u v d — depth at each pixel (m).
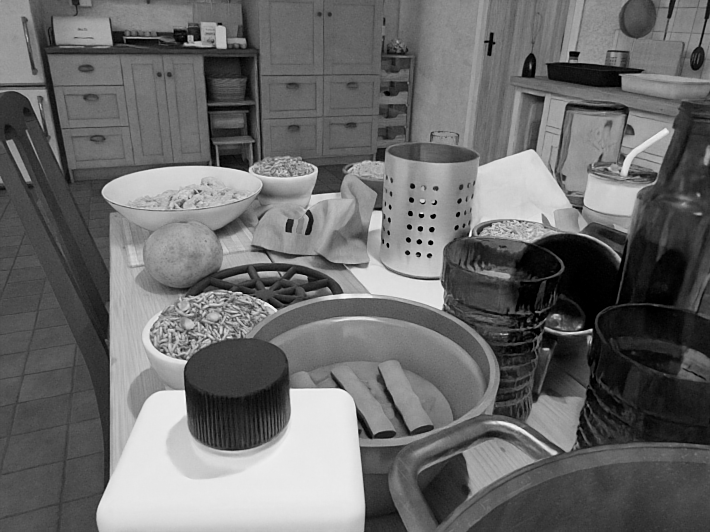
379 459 0.254
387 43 5.038
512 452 0.369
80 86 3.742
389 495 0.292
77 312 1.049
